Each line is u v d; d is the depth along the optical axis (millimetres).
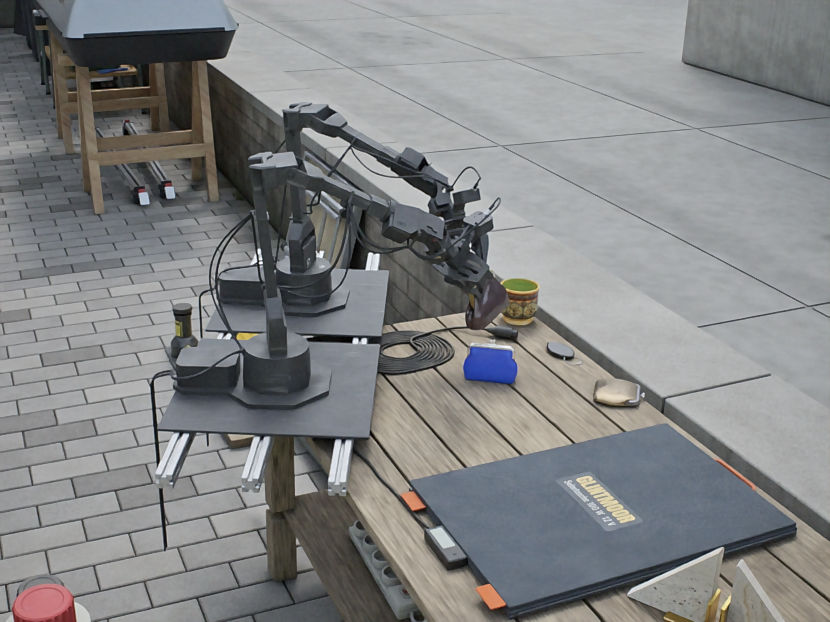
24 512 2610
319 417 1910
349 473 1806
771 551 1626
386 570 2094
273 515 2349
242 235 4561
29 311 3768
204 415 1905
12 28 9701
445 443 1912
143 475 2787
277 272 2365
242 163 5019
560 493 1729
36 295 3887
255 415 1910
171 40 4445
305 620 2275
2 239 4440
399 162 2210
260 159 1875
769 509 1696
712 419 2022
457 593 1516
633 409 2042
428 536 1618
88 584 2361
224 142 5298
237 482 2771
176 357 3417
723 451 1947
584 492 1733
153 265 4199
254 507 2666
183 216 4769
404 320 3378
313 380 2024
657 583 1477
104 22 4310
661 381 2166
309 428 1872
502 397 2075
